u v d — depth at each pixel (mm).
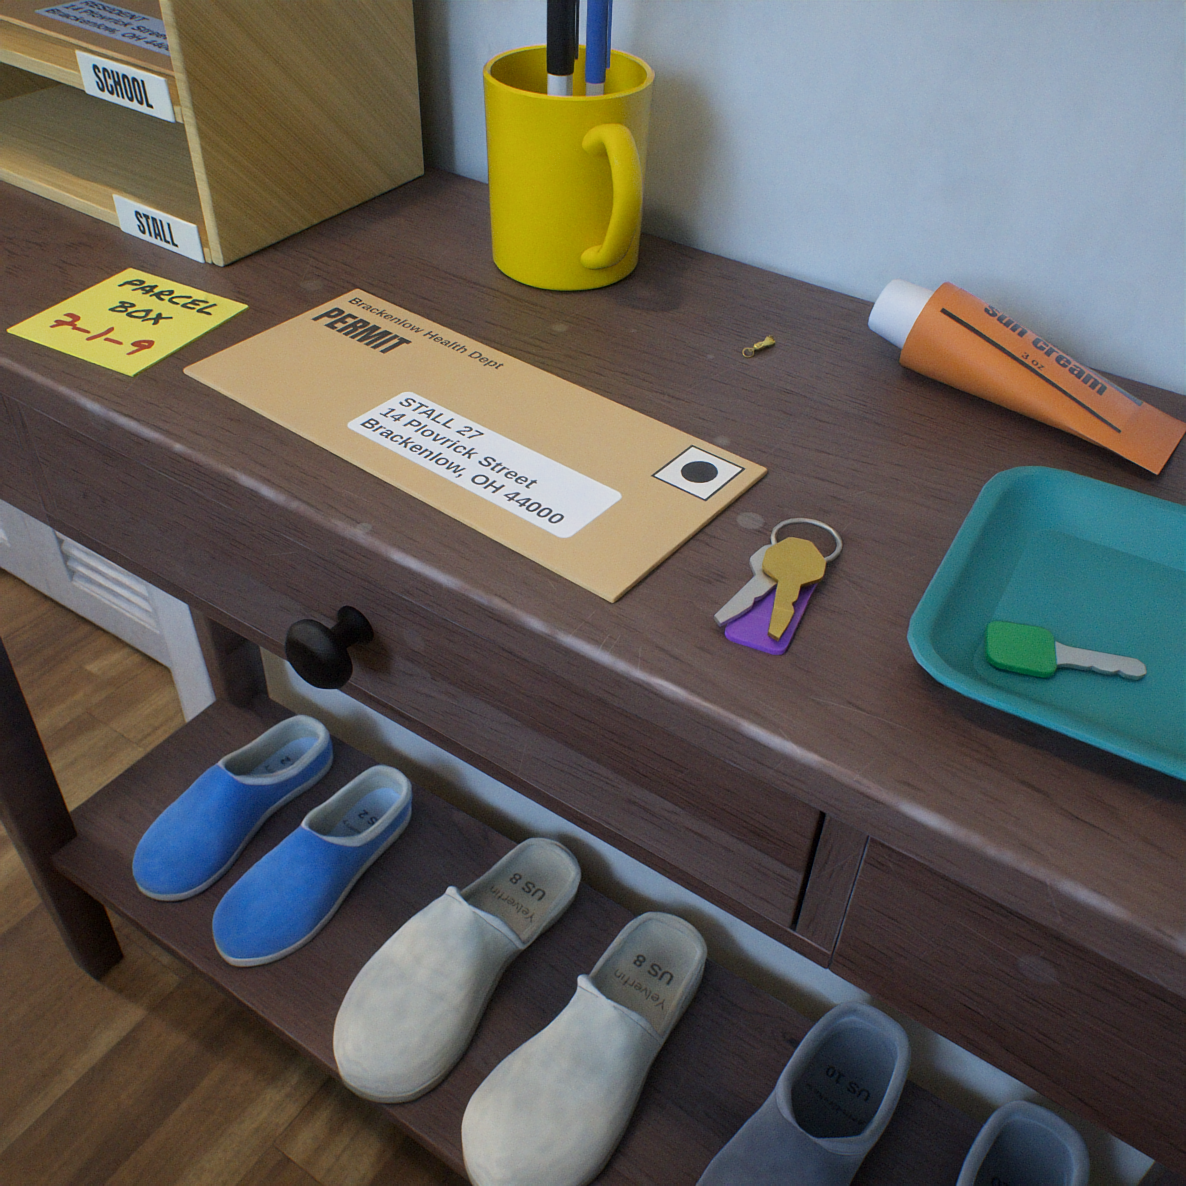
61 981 1154
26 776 965
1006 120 522
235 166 572
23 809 977
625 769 451
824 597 411
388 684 521
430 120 708
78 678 1468
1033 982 387
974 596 402
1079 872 325
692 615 401
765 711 368
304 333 537
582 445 474
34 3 644
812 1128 854
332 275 589
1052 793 346
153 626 1429
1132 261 524
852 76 550
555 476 457
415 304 568
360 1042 854
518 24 637
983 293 570
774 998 945
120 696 1446
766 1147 785
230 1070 1091
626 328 557
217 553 546
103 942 1139
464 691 488
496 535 427
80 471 580
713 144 609
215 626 1095
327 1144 1042
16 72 736
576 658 392
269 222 604
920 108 540
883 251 587
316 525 440
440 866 1031
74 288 568
